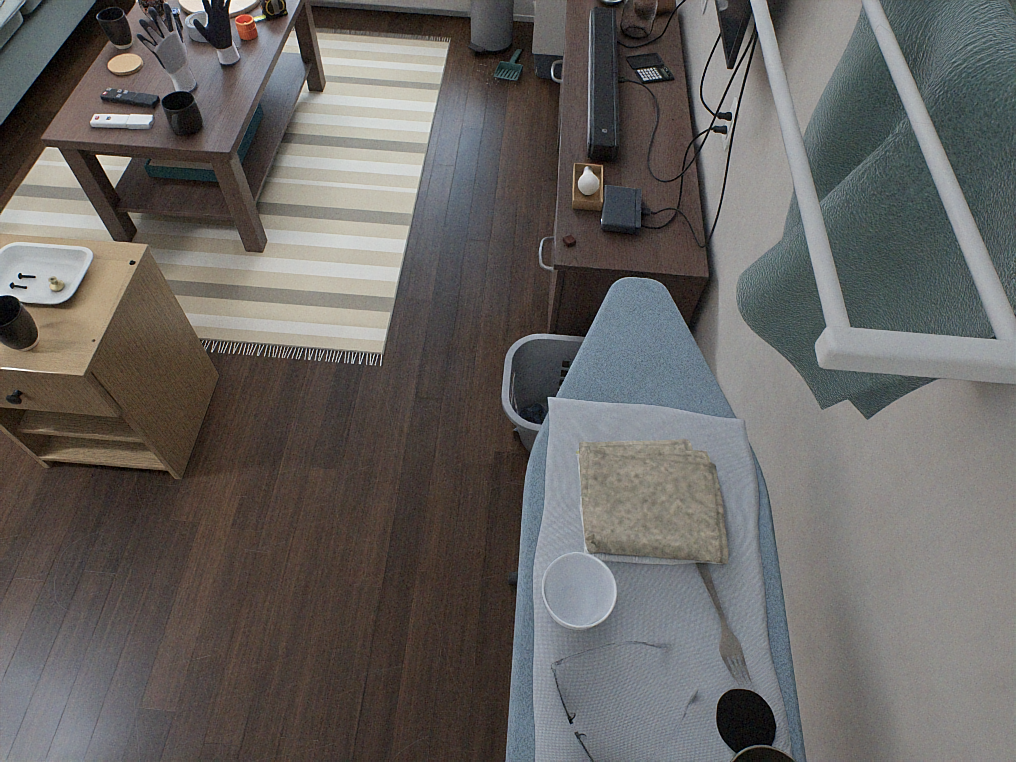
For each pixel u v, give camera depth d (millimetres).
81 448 1825
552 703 789
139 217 2384
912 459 844
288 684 1595
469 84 2893
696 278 1735
